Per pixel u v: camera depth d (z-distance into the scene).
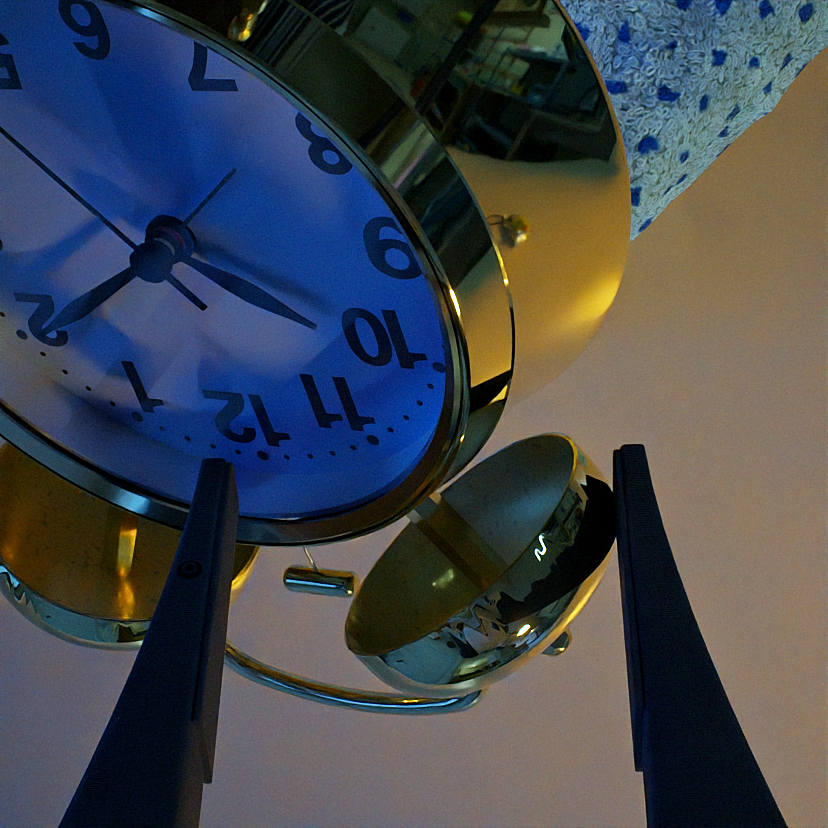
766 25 0.437
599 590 0.504
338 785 0.520
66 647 0.515
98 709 0.518
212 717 0.307
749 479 0.495
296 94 0.279
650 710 0.294
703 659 0.300
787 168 0.477
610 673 0.509
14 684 0.518
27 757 0.522
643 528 0.321
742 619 0.503
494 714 0.513
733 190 0.478
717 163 0.477
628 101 0.441
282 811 0.522
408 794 0.519
